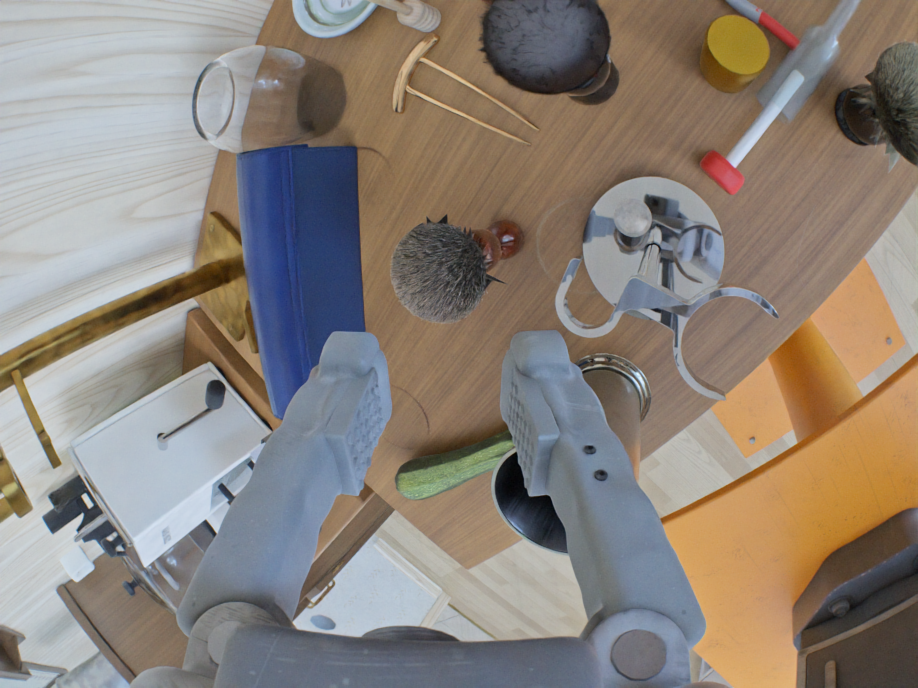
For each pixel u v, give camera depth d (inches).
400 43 10.18
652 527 3.00
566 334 11.64
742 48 5.30
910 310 27.13
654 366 10.80
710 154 7.51
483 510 15.87
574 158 9.66
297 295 11.41
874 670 5.93
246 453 18.66
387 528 79.87
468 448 14.03
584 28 4.85
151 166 12.76
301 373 12.23
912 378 7.62
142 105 10.43
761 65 5.27
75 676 20.36
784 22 5.71
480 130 10.39
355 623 68.07
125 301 13.05
